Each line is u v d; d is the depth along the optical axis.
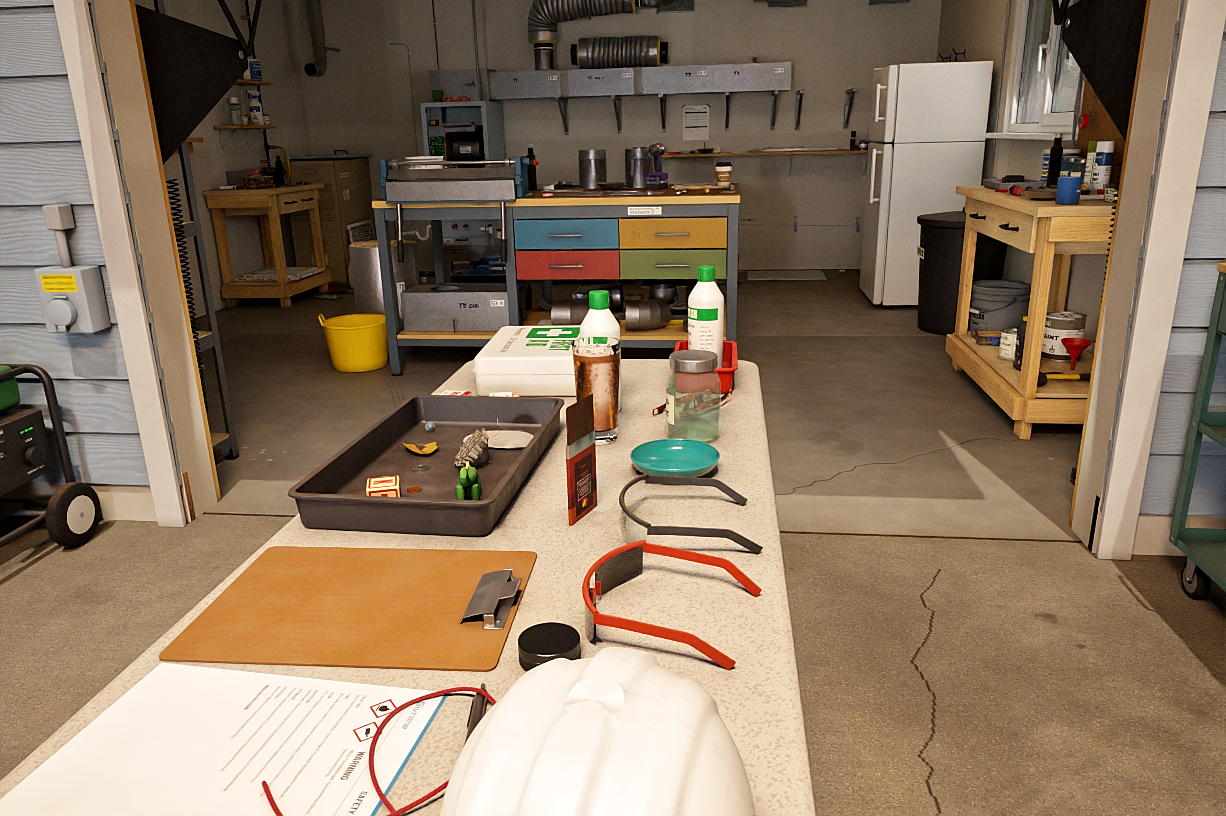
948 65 5.380
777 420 3.733
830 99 7.220
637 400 1.543
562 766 0.460
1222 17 2.044
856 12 6.999
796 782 0.635
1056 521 2.728
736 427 1.391
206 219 6.325
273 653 0.805
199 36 2.903
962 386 4.148
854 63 7.115
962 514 2.793
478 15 7.363
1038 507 2.830
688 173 7.542
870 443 3.436
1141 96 2.264
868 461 3.253
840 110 7.236
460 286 4.685
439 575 0.940
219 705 0.737
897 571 2.447
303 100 7.744
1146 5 2.249
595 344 1.316
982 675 1.978
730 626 0.836
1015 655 2.049
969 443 3.409
